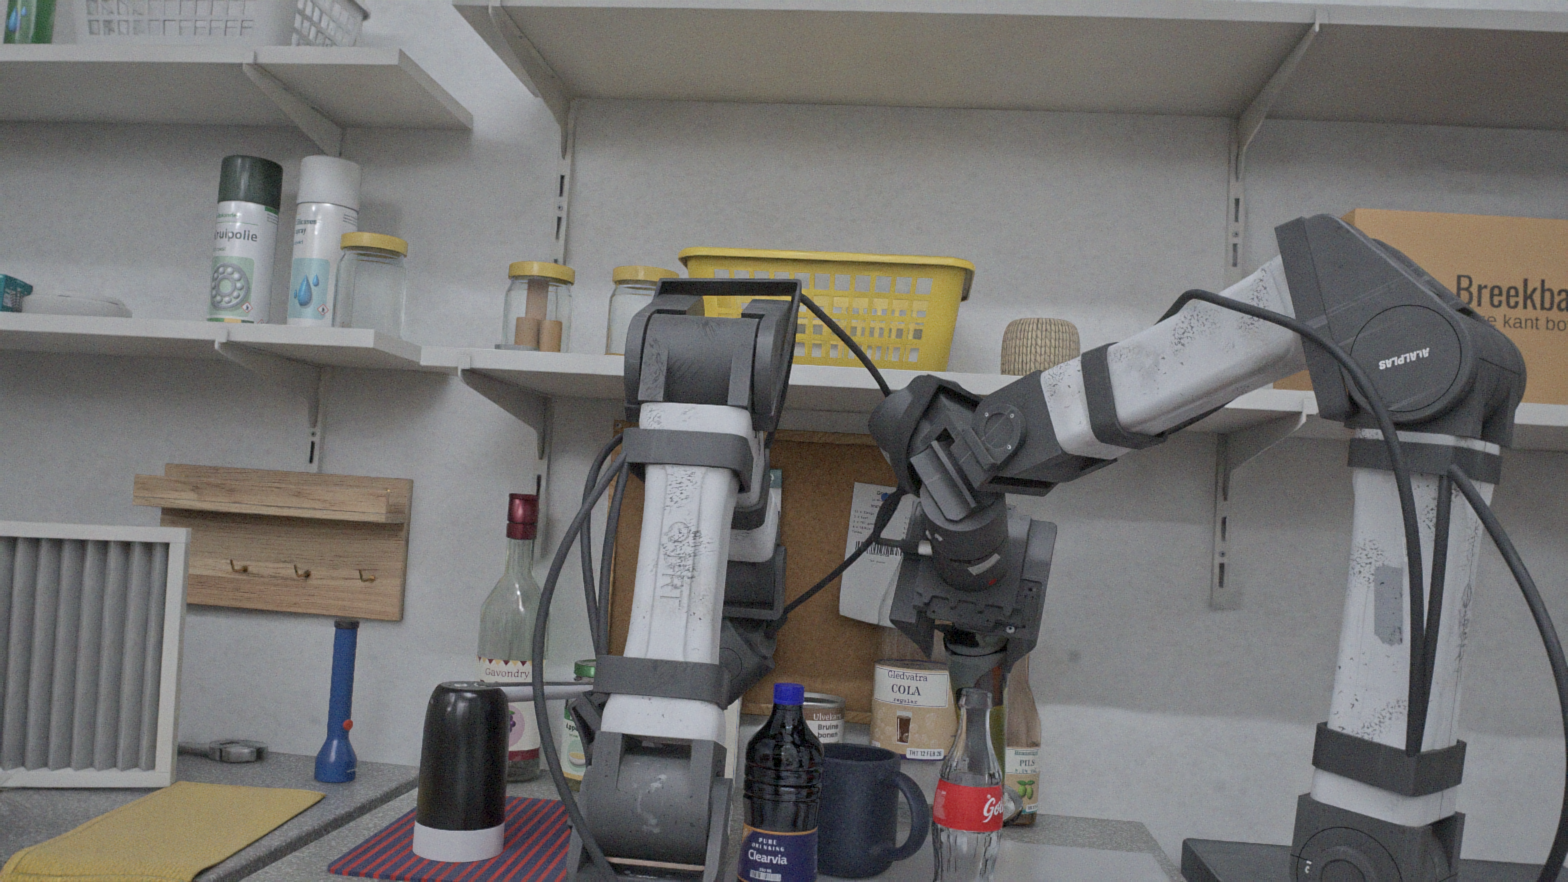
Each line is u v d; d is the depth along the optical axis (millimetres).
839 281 1364
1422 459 600
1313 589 1288
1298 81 1198
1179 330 721
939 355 1137
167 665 1184
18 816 1058
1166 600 1304
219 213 1329
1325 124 1317
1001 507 824
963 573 881
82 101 1379
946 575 899
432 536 1396
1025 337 1176
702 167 1389
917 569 951
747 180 1383
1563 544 1263
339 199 1314
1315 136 1318
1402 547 619
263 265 1336
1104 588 1312
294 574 1395
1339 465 1293
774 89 1326
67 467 1451
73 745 1171
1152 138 1337
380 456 1409
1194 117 1333
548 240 1403
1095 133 1344
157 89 1321
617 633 1356
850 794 1008
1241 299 692
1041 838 1192
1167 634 1301
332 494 1339
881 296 1134
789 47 1203
